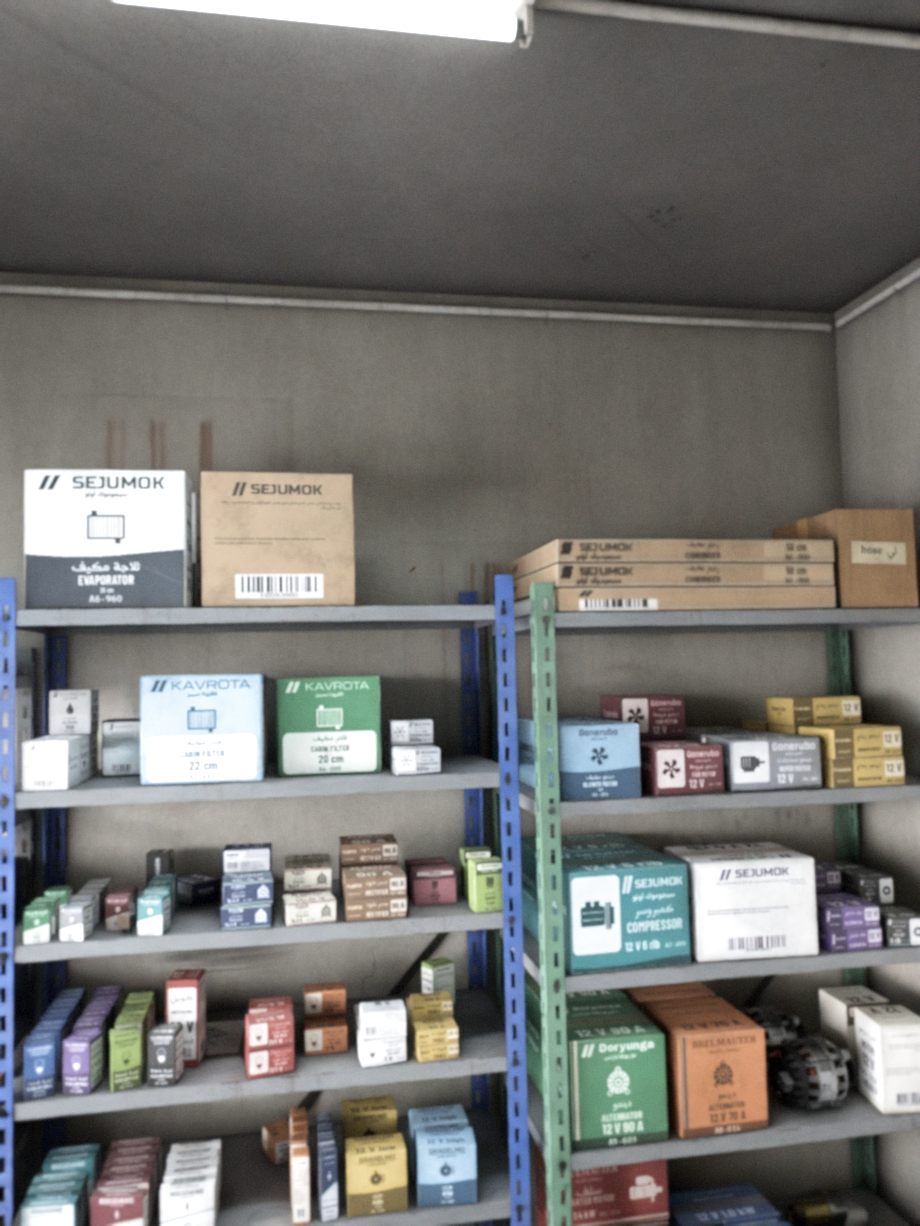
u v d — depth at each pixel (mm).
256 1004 1850
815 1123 1885
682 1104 1837
